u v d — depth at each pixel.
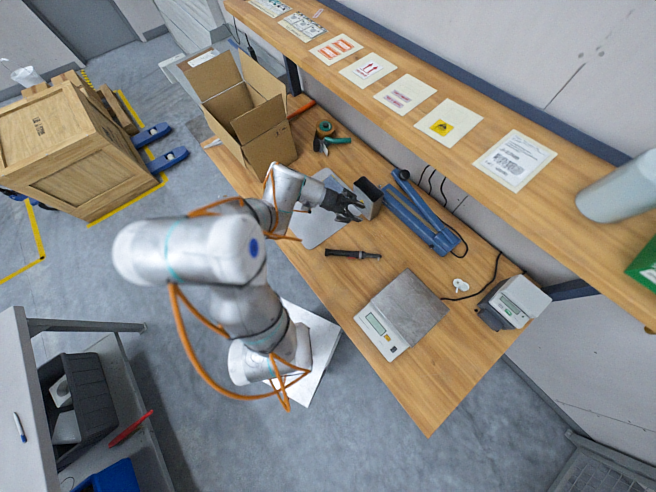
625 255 0.457
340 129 1.334
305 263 1.015
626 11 0.424
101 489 1.127
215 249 0.271
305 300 1.837
